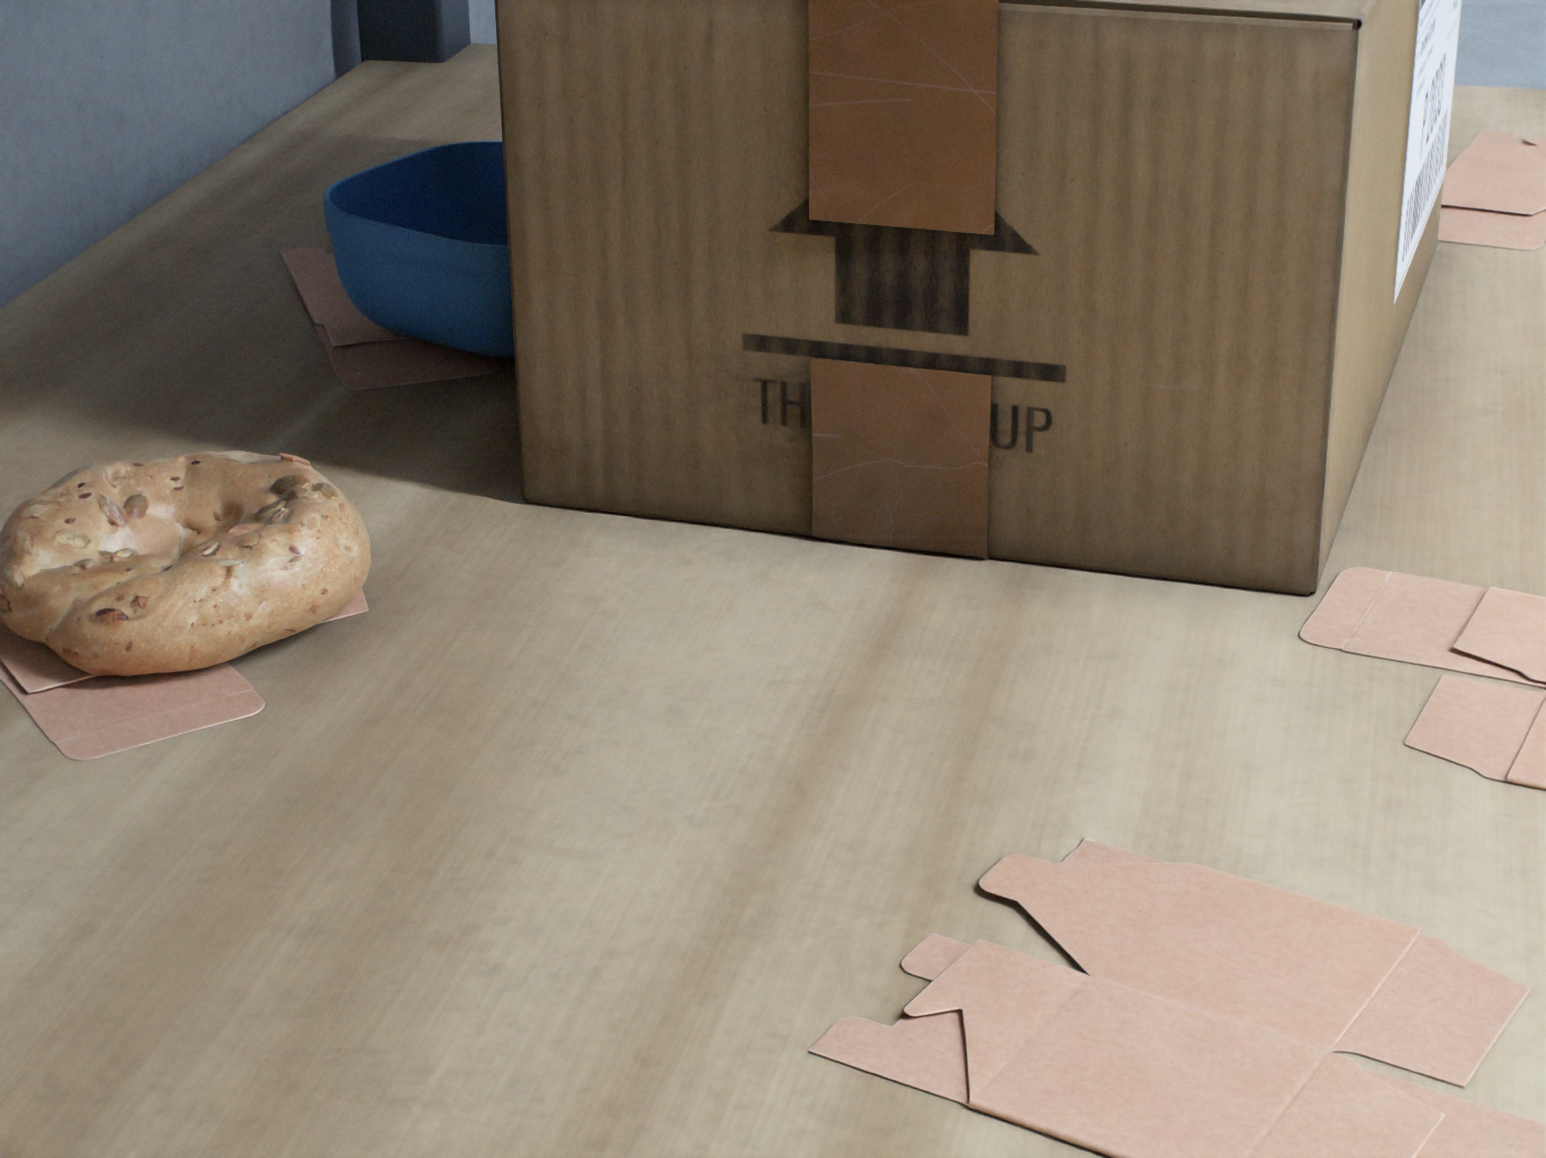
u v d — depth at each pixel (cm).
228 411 83.2
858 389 71.4
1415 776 61.4
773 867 58.2
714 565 72.4
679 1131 49.8
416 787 61.7
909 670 66.6
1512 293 91.3
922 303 69.9
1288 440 68.3
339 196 87.8
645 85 70.0
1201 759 62.3
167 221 100.9
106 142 102.5
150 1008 53.7
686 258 71.6
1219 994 53.3
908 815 60.2
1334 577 71.1
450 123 112.6
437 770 62.4
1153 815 60.0
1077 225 67.8
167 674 66.9
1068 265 68.3
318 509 68.0
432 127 112.1
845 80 68.1
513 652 67.8
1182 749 62.7
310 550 67.0
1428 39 80.2
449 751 63.2
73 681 66.3
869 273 70.1
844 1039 52.3
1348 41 63.9
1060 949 55.2
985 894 57.1
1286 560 69.7
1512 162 104.6
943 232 69.0
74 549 67.7
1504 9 216.9
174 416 82.9
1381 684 65.5
